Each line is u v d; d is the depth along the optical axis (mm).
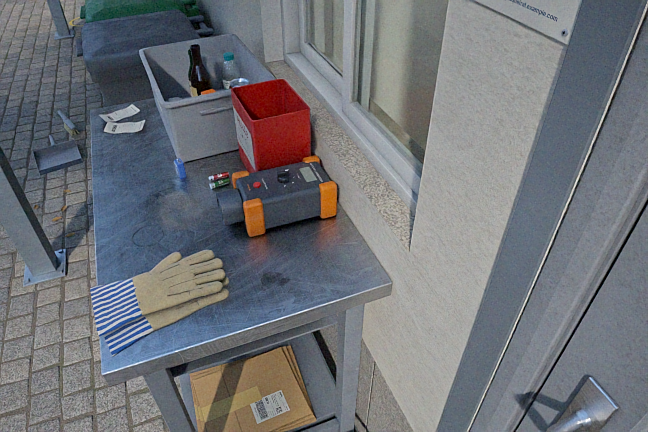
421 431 998
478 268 646
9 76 3694
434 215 724
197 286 893
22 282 2036
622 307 450
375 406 1276
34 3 5212
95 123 1412
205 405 1368
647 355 435
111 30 1862
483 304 644
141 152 1288
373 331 1135
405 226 893
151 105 1496
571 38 405
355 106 1102
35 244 1950
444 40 589
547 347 552
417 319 878
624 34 357
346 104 1131
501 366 649
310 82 1299
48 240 2070
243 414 1348
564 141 442
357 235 1034
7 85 3561
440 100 631
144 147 1307
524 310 572
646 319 427
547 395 593
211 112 1184
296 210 1033
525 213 519
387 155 991
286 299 899
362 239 1024
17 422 1555
